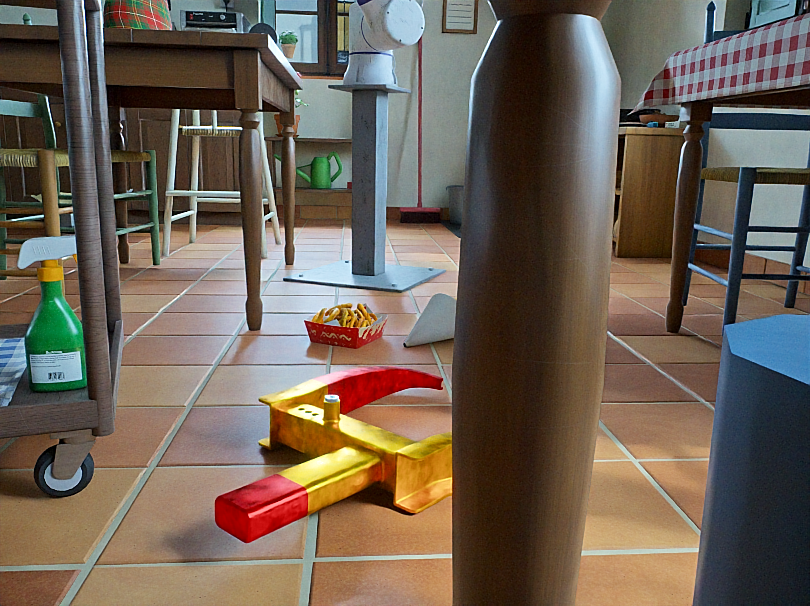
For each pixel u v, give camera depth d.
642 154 3.238
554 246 0.233
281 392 1.144
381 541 0.861
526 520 0.256
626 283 2.666
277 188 4.569
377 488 0.997
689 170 1.819
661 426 1.252
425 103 4.761
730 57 1.525
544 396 0.243
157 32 1.621
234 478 1.016
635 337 1.866
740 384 0.067
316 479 0.873
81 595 0.745
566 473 0.254
